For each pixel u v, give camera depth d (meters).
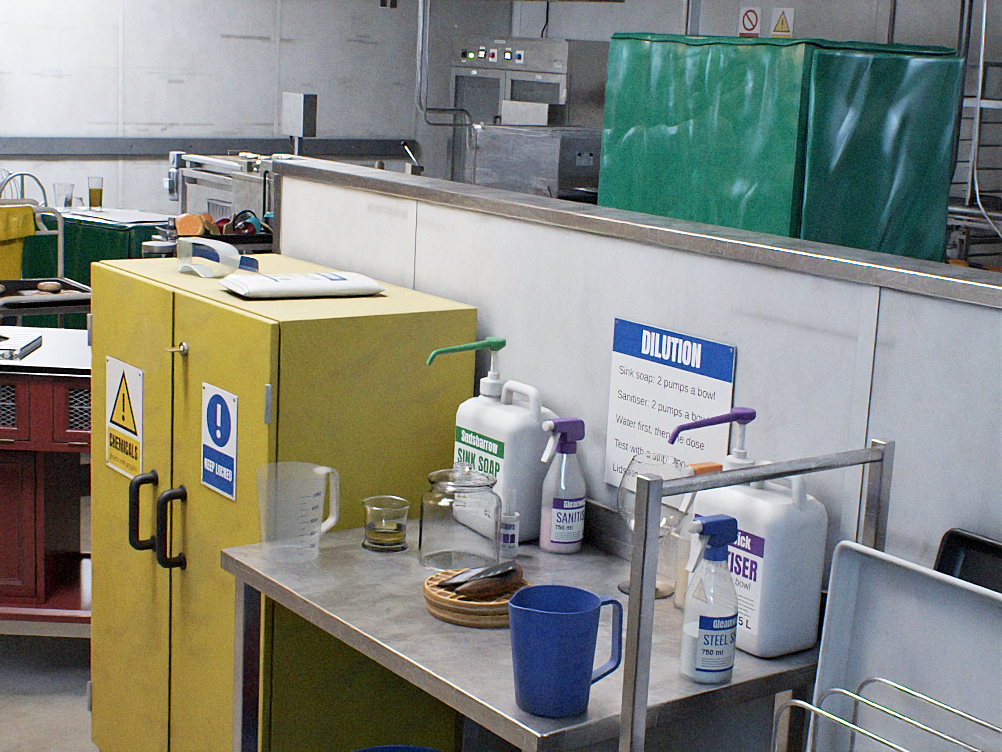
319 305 3.091
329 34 12.219
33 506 4.210
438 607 2.546
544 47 11.542
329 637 3.099
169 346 3.225
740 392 2.651
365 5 12.356
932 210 4.060
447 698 2.303
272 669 3.039
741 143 3.919
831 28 10.516
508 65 11.890
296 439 2.973
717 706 2.333
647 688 2.104
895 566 2.124
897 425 2.397
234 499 3.060
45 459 4.202
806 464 2.211
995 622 2.005
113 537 3.537
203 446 3.147
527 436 2.913
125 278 3.382
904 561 2.078
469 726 3.180
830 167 3.815
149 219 6.940
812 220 3.816
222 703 3.173
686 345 2.738
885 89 3.882
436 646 2.432
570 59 11.366
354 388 3.027
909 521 2.393
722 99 3.960
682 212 4.096
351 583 2.693
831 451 2.504
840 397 2.481
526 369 3.105
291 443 2.968
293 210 3.766
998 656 2.003
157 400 3.303
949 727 2.063
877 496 2.315
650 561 2.064
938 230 4.091
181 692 3.320
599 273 2.911
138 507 3.322
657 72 4.141
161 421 3.296
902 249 4.039
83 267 6.876
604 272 2.900
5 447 4.111
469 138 7.809
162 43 11.446
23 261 7.077
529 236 3.065
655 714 2.260
